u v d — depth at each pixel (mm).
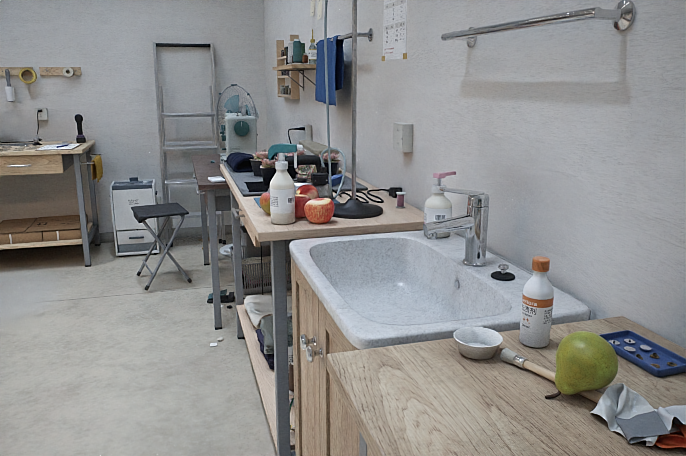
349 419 1030
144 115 4413
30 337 2852
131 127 4408
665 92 857
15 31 4051
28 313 3149
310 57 2775
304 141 2631
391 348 830
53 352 2694
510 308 1030
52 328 2958
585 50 1019
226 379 2456
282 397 1630
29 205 4340
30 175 4294
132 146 4441
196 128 4538
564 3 1065
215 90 4401
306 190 1682
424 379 743
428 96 1668
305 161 1812
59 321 3045
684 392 708
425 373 759
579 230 1068
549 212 1153
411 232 1509
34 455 1945
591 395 687
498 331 947
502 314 978
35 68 4139
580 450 598
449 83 1535
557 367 692
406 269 1469
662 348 803
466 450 599
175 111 4467
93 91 4278
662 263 885
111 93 4314
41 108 4210
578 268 1078
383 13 1973
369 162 2225
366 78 2193
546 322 819
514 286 1111
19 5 4020
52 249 4360
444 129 1583
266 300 2708
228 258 4142
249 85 4571
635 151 923
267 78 4499
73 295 3419
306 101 3218
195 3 4326
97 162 3911
